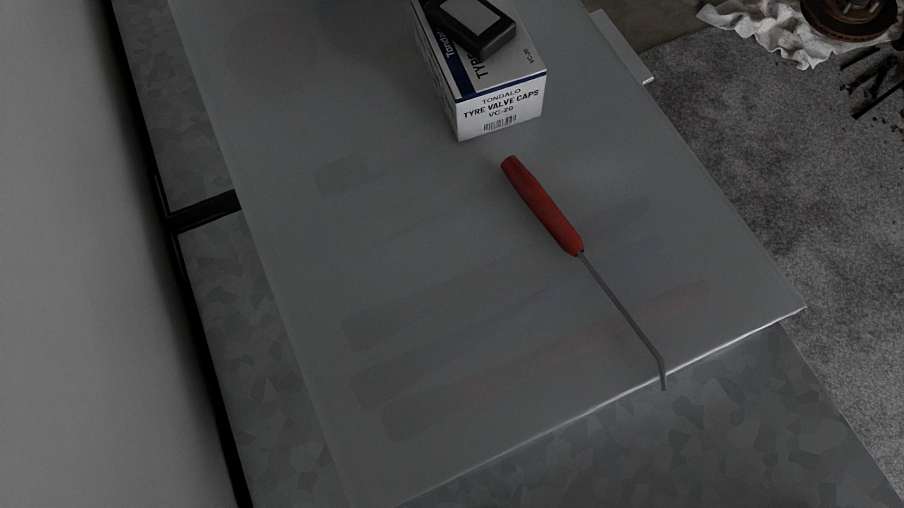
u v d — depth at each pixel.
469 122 0.324
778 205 1.874
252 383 0.335
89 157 0.313
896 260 1.786
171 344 0.317
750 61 2.093
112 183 0.329
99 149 0.331
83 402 0.215
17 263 0.210
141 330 0.288
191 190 0.386
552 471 0.310
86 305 0.246
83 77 0.354
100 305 0.258
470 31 0.305
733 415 0.317
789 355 0.328
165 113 0.411
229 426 0.352
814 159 1.931
